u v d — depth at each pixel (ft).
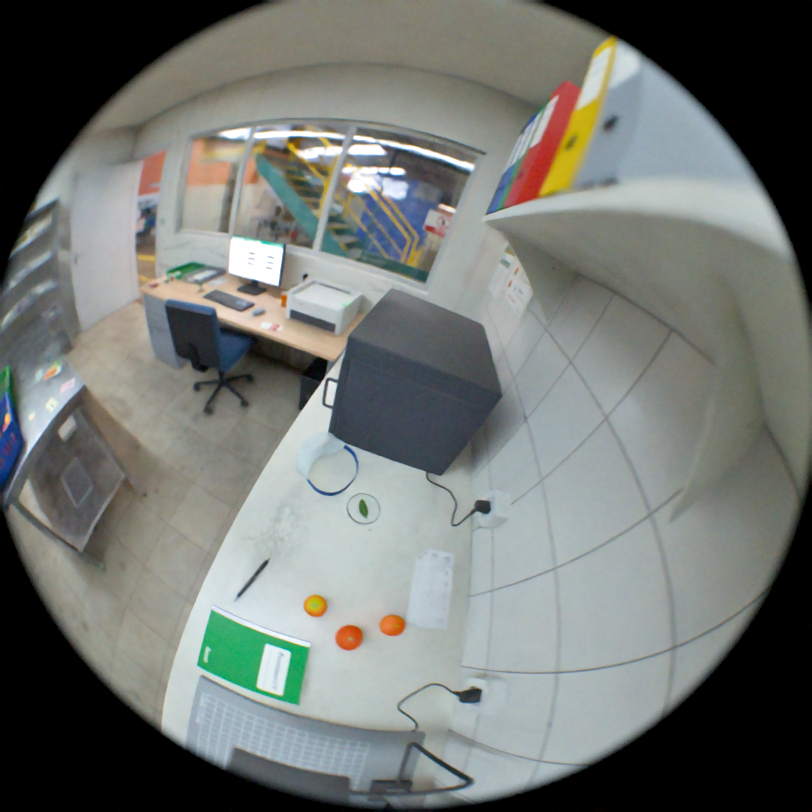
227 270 5.802
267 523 1.658
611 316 1.315
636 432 0.926
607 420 1.167
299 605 1.279
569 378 1.662
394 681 0.989
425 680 1.026
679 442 0.642
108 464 2.358
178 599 2.124
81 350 3.924
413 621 1.320
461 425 2.111
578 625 0.676
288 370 7.296
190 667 0.512
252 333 7.023
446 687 0.904
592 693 0.285
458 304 5.632
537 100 2.092
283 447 2.229
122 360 4.797
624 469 0.928
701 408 0.554
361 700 0.809
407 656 1.175
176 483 3.644
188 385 5.448
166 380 5.207
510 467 2.057
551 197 0.563
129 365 4.840
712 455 0.323
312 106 2.934
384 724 0.655
